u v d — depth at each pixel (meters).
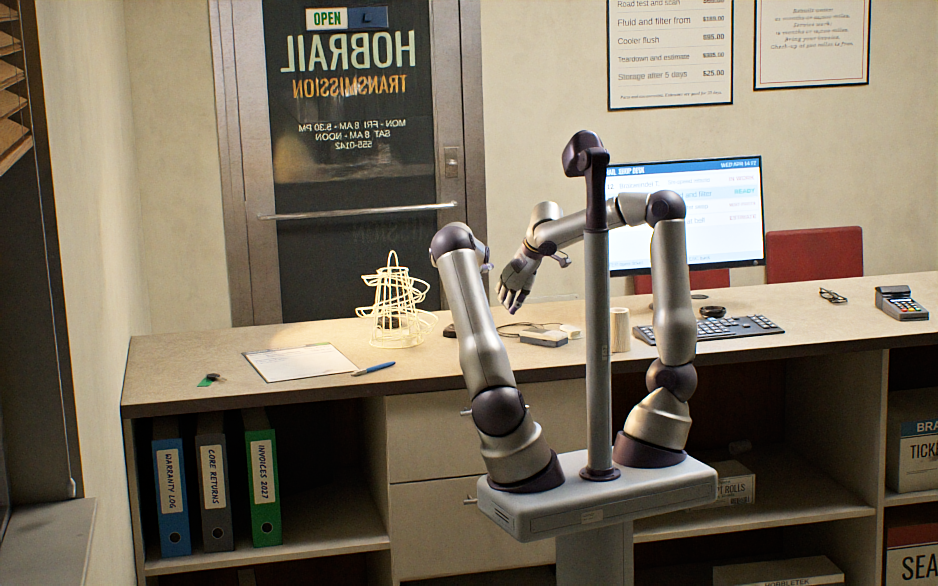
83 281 2.439
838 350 3.447
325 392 3.201
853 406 3.691
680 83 5.449
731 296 3.964
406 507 3.315
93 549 2.236
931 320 3.605
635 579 4.077
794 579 3.692
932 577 3.738
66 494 2.157
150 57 5.028
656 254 2.996
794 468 3.930
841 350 3.449
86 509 2.110
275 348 3.552
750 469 3.935
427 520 3.333
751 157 3.757
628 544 2.927
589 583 2.910
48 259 2.077
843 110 5.619
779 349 3.413
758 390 4.105
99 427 2.535
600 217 2.774
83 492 2.162
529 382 3.315
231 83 5.094
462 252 2.916
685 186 3.725
